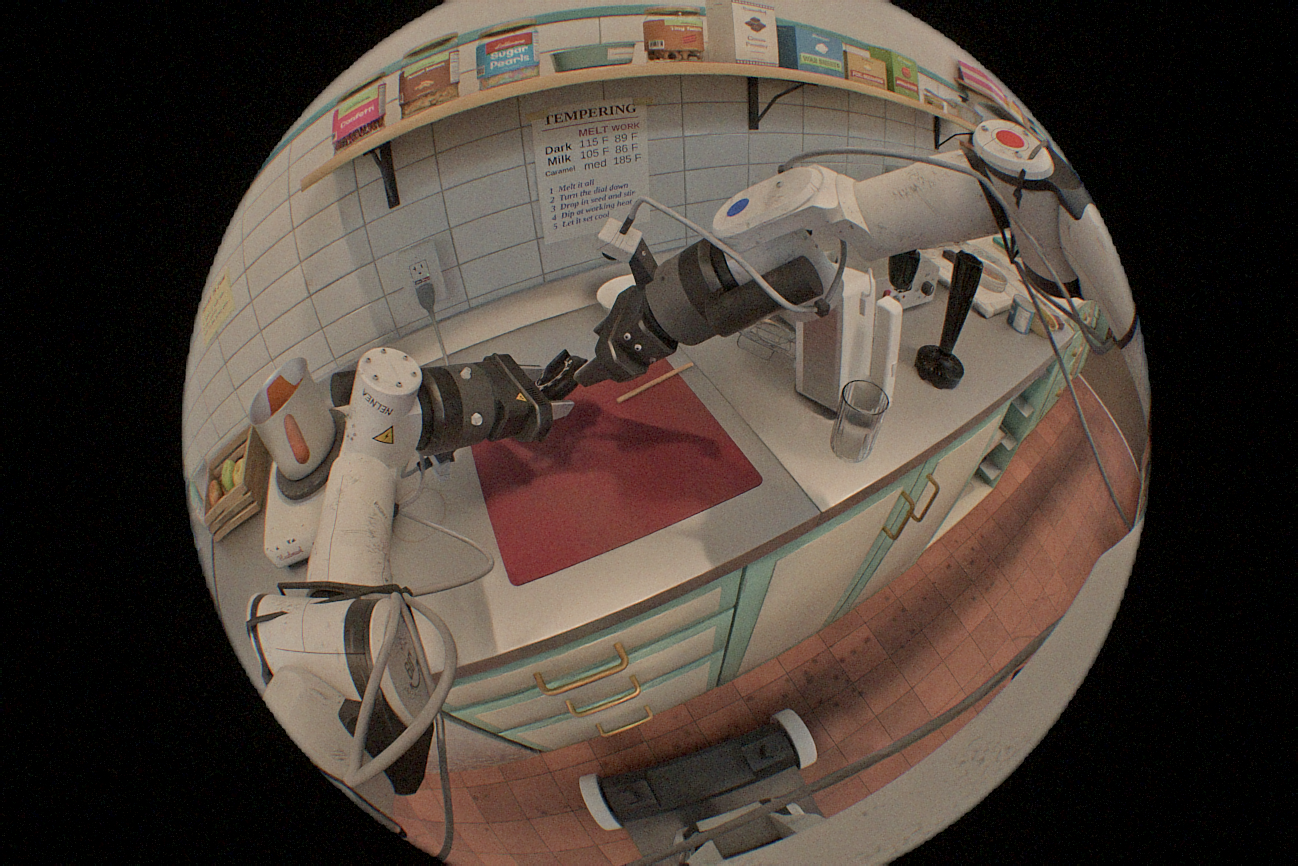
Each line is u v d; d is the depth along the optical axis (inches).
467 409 17.07
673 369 30.64
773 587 28.22
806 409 27.89
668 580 20.78
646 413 27.97
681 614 24.25
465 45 17.95
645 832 30.40
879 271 32.10
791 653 50.55
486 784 37.89
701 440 26.35
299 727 3.33
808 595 33.88
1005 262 46.82
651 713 36.11
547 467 25.42
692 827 18.69
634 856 31.61
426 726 4.88
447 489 24.67
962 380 29.49
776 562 25.51
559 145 27.66
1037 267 8.71
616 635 22.53
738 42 21.09
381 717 5.68
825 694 46.21
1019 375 29.96
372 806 2.98
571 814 36.15
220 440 24.23
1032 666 2.13
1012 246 9.66
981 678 42.56
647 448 26.10
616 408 28.36
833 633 51.76
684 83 27.61
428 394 15.98
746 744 36.40
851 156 38.12
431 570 21.06
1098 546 50.14
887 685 45.60
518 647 18.51
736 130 32.28
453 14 14.22
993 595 51.13
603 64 19.41
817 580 32.19
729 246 14.40
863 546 32.49
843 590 39.15
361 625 6.74
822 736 42.32
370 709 4.94
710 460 25.35
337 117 12.94
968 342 32.84
